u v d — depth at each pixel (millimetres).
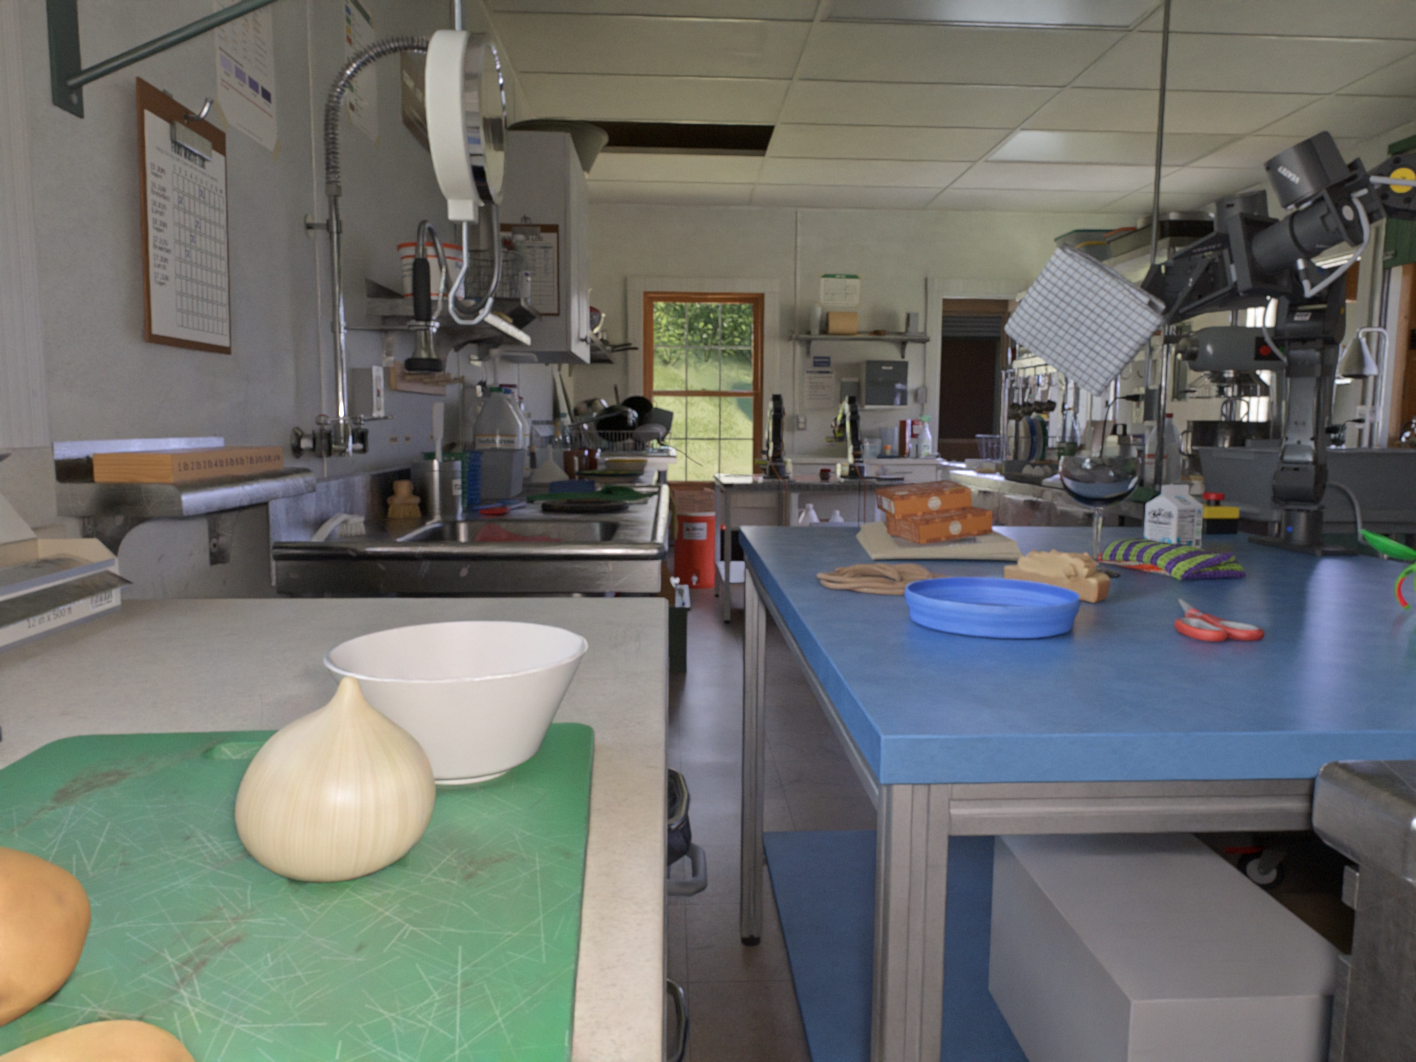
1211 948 1108
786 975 1895
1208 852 1358
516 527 2057
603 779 513
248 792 356
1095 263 1373
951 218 6688
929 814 662
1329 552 1567
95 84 1116
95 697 656
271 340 1611
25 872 279
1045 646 909
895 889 667
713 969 1914
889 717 685
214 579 1410
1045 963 1236
